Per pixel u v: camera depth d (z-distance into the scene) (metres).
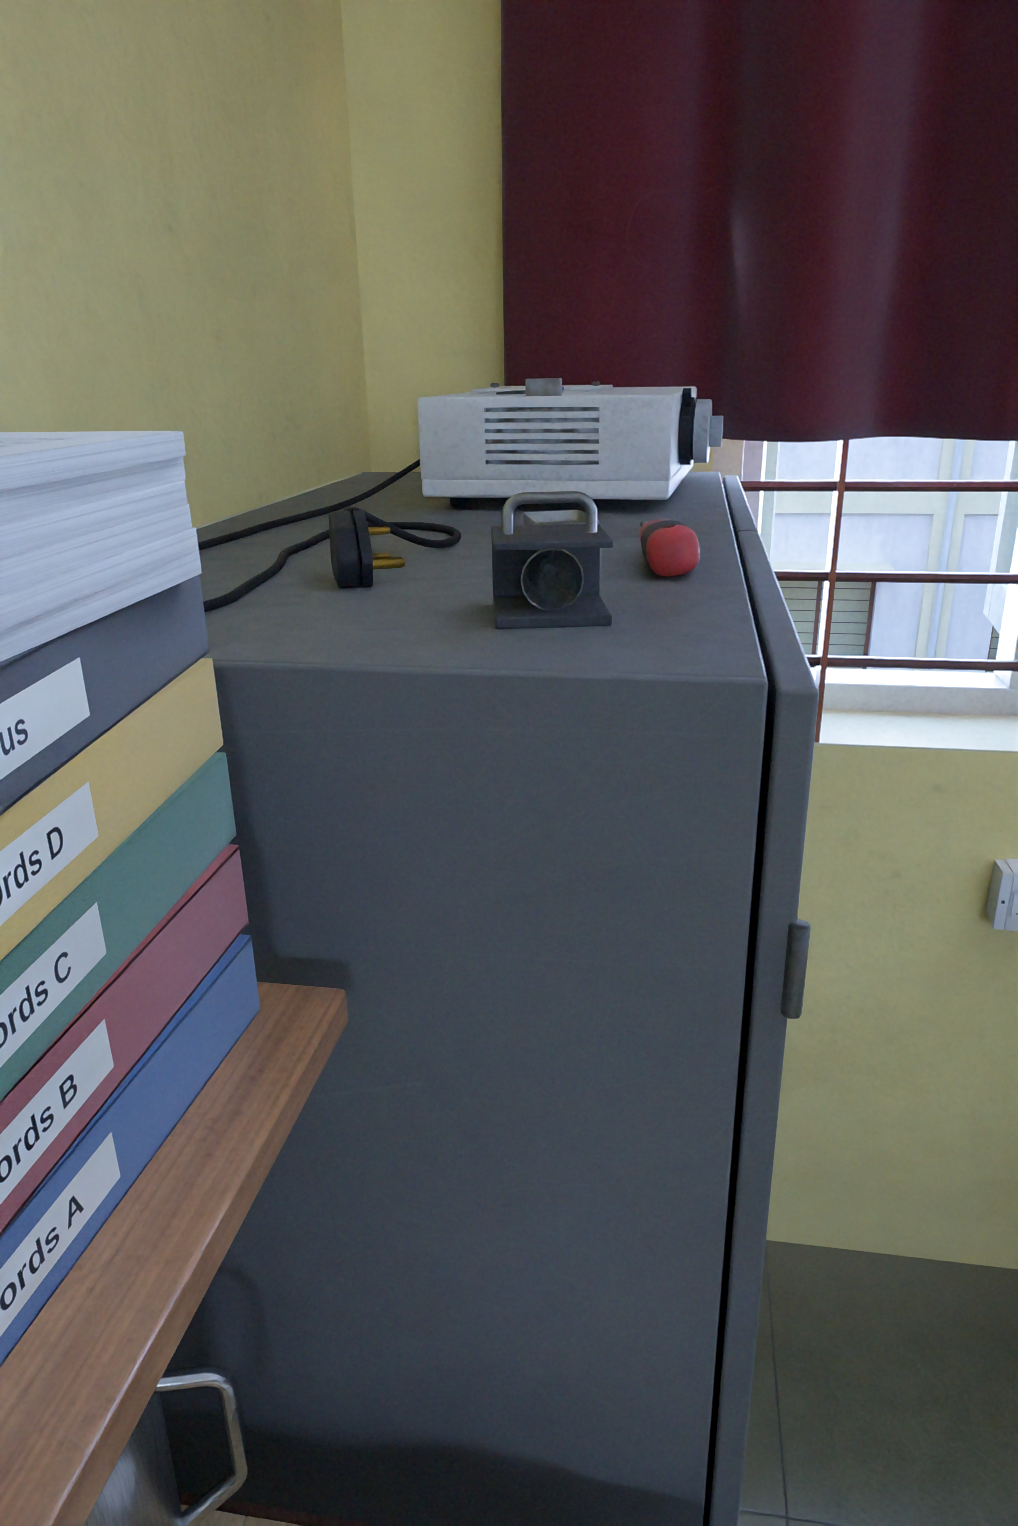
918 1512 1.309
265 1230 0.595
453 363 1.288
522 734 0.454
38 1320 0.316
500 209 1.215
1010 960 1.459
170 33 0.800
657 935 0.480
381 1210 0.574
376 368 1.305
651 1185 0.535
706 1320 0.563
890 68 1.025
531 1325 0.587
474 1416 0.624
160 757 0.389
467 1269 0.579
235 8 0.907
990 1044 1.513
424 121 1.194
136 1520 0.499
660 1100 0.514
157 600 0.391
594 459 0.894
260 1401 0.652
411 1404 0.629
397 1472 0.655
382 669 0.455
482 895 0.488
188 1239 0.345
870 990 1.514
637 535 0.790
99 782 0.343
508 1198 0.555
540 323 1.160
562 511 0.844
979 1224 1.635
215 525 0.881
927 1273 1.650
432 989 0.513
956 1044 1.523
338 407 1.217
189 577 0.398
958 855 1.414
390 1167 0.561
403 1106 0.543
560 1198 0.549
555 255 1.125
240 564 0.702
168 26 0.796
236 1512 0.605
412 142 1.204
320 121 1.120
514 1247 0.567
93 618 0.333
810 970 1.518
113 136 0.729
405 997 0.517
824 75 1.003
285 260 1.042
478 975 0.505
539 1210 0.554
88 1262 0.336
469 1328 0.596
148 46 0.769
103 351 0.728
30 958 0.305
